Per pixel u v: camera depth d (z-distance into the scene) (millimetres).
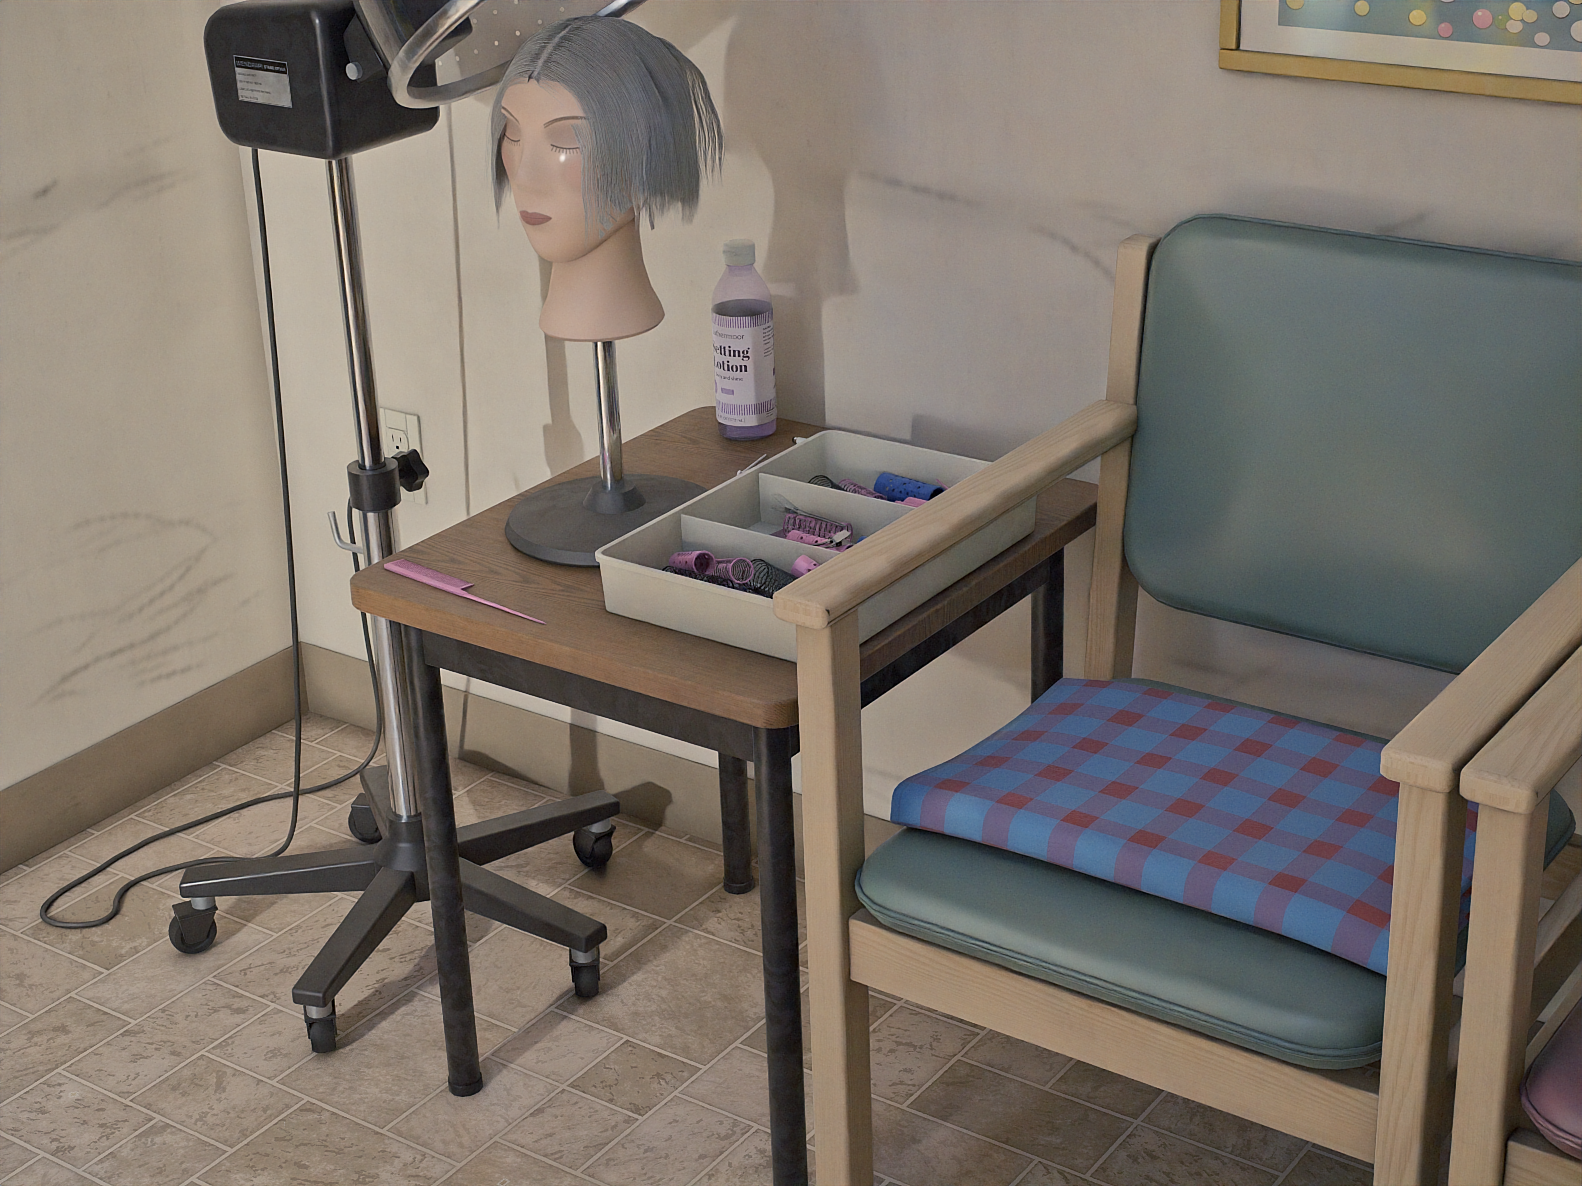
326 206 2976
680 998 2661
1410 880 1728
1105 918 1940
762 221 2604
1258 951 1886
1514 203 2130
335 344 3051
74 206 2848
